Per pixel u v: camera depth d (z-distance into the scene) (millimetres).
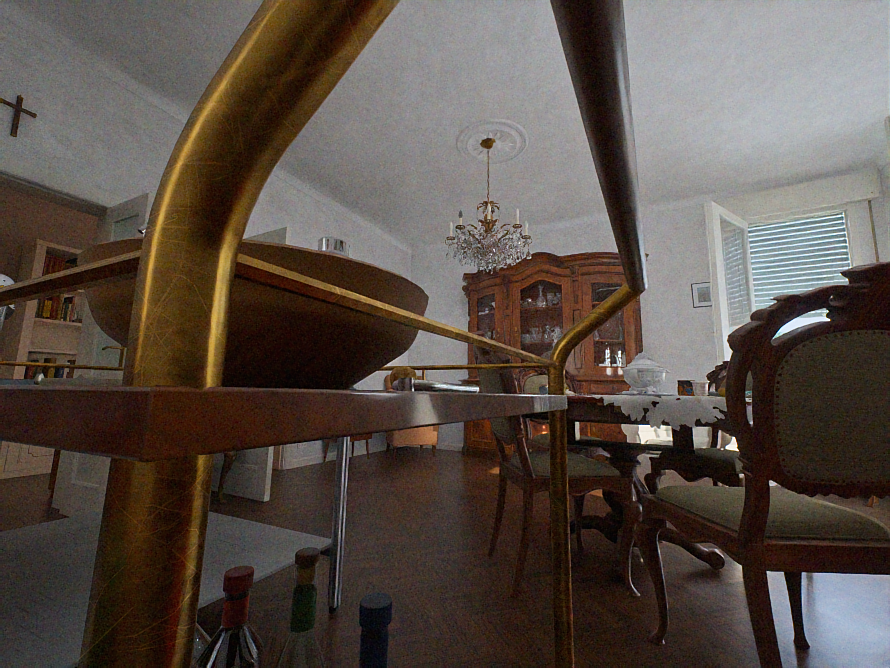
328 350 204
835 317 899
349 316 197
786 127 3461
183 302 91
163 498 85
